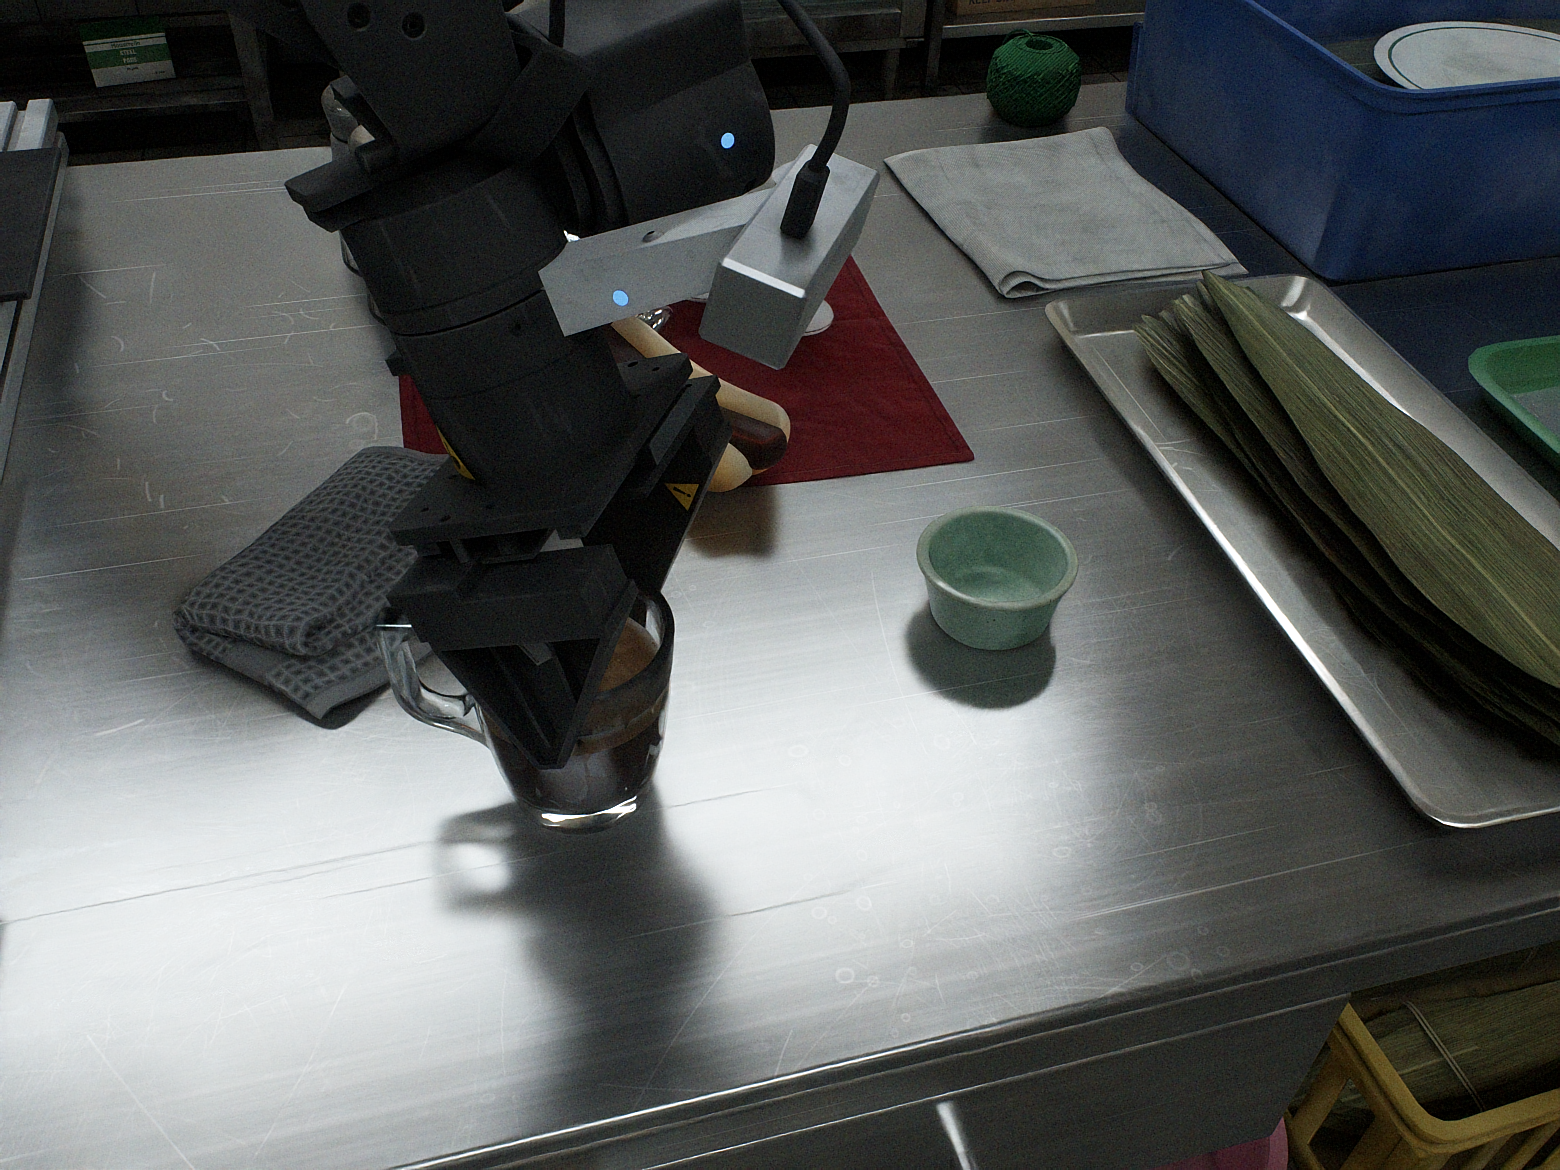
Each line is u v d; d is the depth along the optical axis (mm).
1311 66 863
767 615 649
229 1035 480
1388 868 551
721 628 642
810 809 564
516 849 544
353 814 554
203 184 958
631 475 450
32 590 645
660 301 399
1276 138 918
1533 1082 1117
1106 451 757
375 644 614
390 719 593
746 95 418
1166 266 904
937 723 601
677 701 606
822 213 385
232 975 498
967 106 1102
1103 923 527
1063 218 953
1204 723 607
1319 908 535
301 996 492
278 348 806
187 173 969
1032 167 1013
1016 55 1045
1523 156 866
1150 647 642
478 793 564
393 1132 456
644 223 412
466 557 432
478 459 431
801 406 778
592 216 424
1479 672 602
